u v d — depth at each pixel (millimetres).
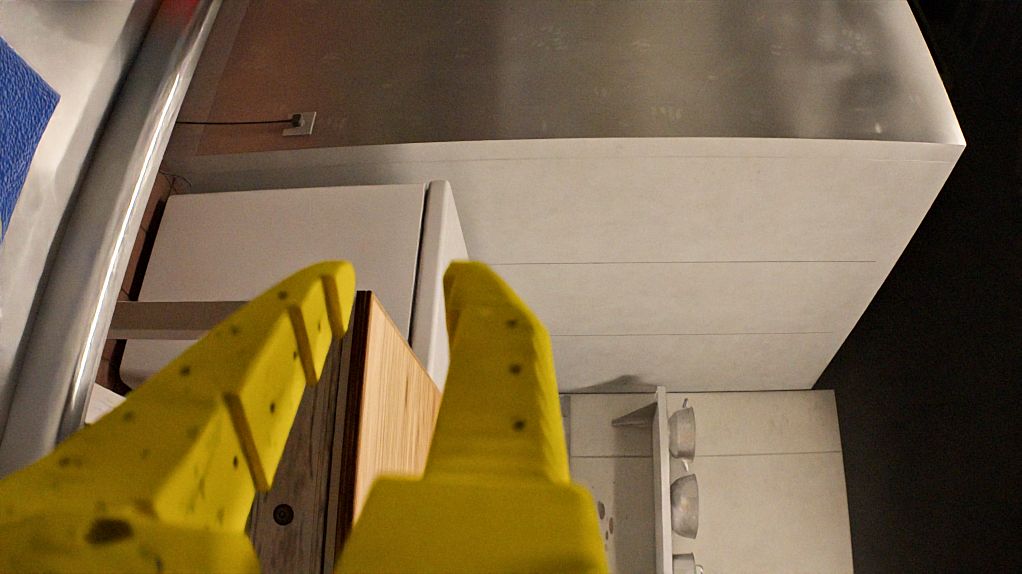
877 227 2232
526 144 1991
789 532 3119
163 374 89
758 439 3339
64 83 390
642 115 1978
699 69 2044
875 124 1904
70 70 394
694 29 2124
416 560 50
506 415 82
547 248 2440
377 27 2247
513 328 97
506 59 2123
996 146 3999
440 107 2056
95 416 1551
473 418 82
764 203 2164
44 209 378
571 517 55
